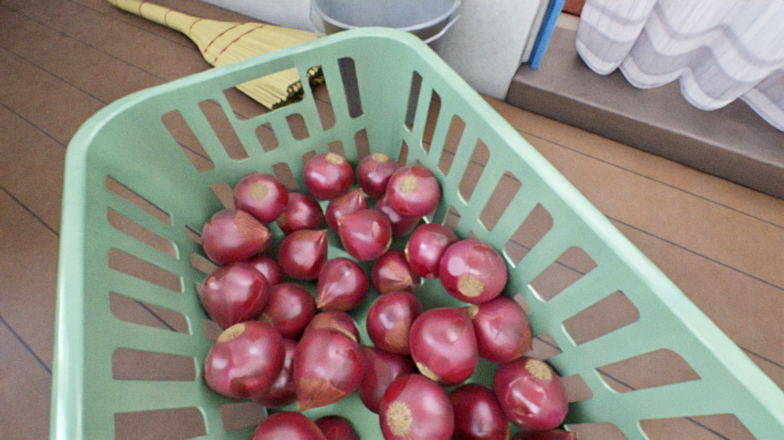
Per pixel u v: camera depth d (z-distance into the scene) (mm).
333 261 404
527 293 325
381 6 600
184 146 610
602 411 283
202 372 284
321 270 410
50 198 548
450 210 521
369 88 432
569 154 582
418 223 502
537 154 272
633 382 383
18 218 527
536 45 599
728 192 531
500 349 305
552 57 645
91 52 796
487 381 384
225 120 647
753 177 517
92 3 942
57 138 629
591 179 550
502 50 590
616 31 501
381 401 296
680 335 201
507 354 306
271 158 432
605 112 566
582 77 608
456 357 279
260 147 415
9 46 823
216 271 336
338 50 383
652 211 513
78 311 205
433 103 664
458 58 648
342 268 393
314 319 372
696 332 192
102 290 229
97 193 273
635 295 220
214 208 446
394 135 479
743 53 441
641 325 223
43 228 515
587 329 417
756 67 433
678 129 529
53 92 711
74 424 171
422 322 303
